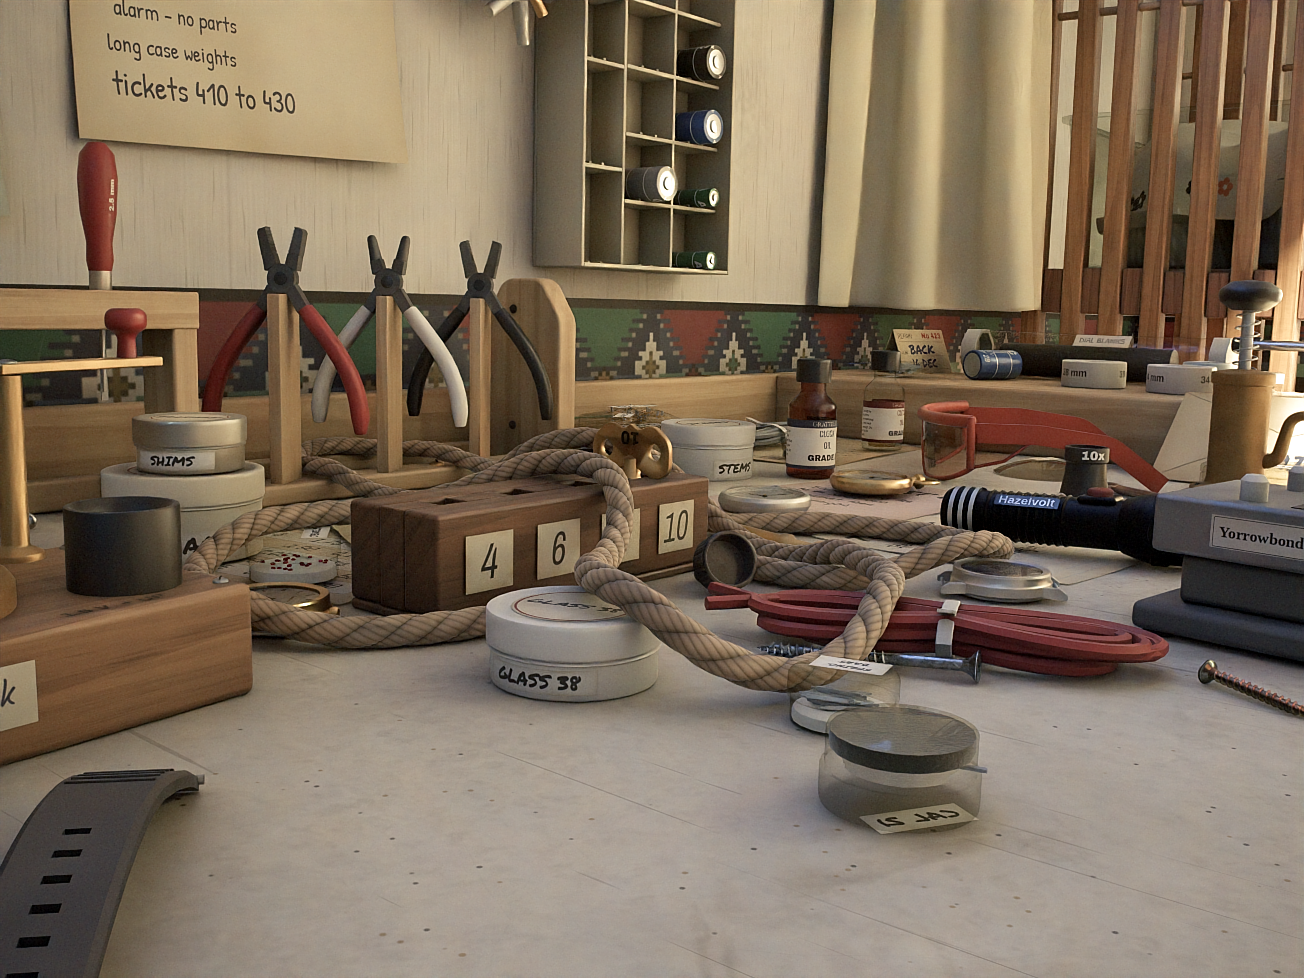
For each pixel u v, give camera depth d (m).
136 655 0.312
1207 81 1.161
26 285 0.643
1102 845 0.259
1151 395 0.949
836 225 1.191
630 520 0.450
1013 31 1.151
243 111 0.723
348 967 0.204
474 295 0.762
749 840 0.258
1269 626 0.401
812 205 1.196
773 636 0.421
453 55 0.843
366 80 0.783
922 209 1.192
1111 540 0.553
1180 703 0.356
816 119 1.185
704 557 0.472
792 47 1.143
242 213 0.735
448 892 0.232
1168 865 0.249
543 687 0.345
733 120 1.005
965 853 0.254
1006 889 0.238
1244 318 0.687
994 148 1.178
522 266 0.914
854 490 0.733
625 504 0.455
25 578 0.338
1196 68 1.516
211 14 0.703
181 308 0.598
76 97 0.647
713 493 0.744
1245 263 1.157
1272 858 0.253
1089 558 0.567
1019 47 1.153
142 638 0.313
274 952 0.208
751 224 1.124
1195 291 1.188
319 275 0.781
